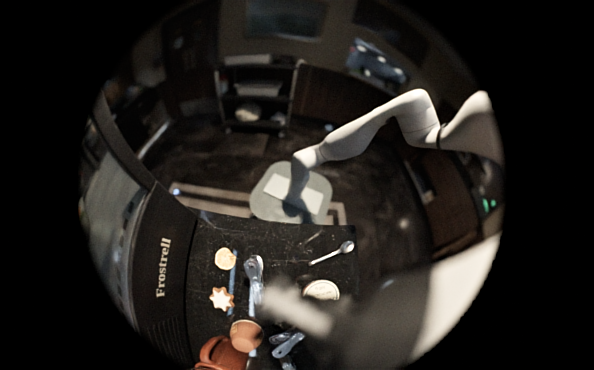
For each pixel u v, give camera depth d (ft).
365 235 3.178
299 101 5.202
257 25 1.989
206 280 0.601
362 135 0.795
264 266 0.757
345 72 3.725
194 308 0.431
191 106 4.958
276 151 4.479
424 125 0.387
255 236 0.868
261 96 3.627
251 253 0.793
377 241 3.099
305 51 3.143
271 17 1.712
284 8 1.337
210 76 3.784
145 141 3.630
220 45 2.488
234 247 0.792
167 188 2.918
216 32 1.819
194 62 2.844
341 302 0.167
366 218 3.502
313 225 0.986
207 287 0.573
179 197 2.882
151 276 0.242
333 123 6.098
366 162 5.077
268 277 0.717
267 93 3.565
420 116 0.380
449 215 2.354
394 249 2.970
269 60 2.624
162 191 0.438
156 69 1.952
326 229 0.981
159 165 3.298
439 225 2.806
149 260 0.270
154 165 3.241
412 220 3.713
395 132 5.791
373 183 4.415
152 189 0.365
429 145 0.379
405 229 3.435
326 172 4.283
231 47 2.716
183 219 0.627
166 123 4.961
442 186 2.934
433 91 2.572
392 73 6.200
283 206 2.305
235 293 0.604
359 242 3.042
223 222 0.877
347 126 0.901
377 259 2.774
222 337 0.311
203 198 3.051
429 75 1.983
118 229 0.170
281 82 3.781
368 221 3.452
